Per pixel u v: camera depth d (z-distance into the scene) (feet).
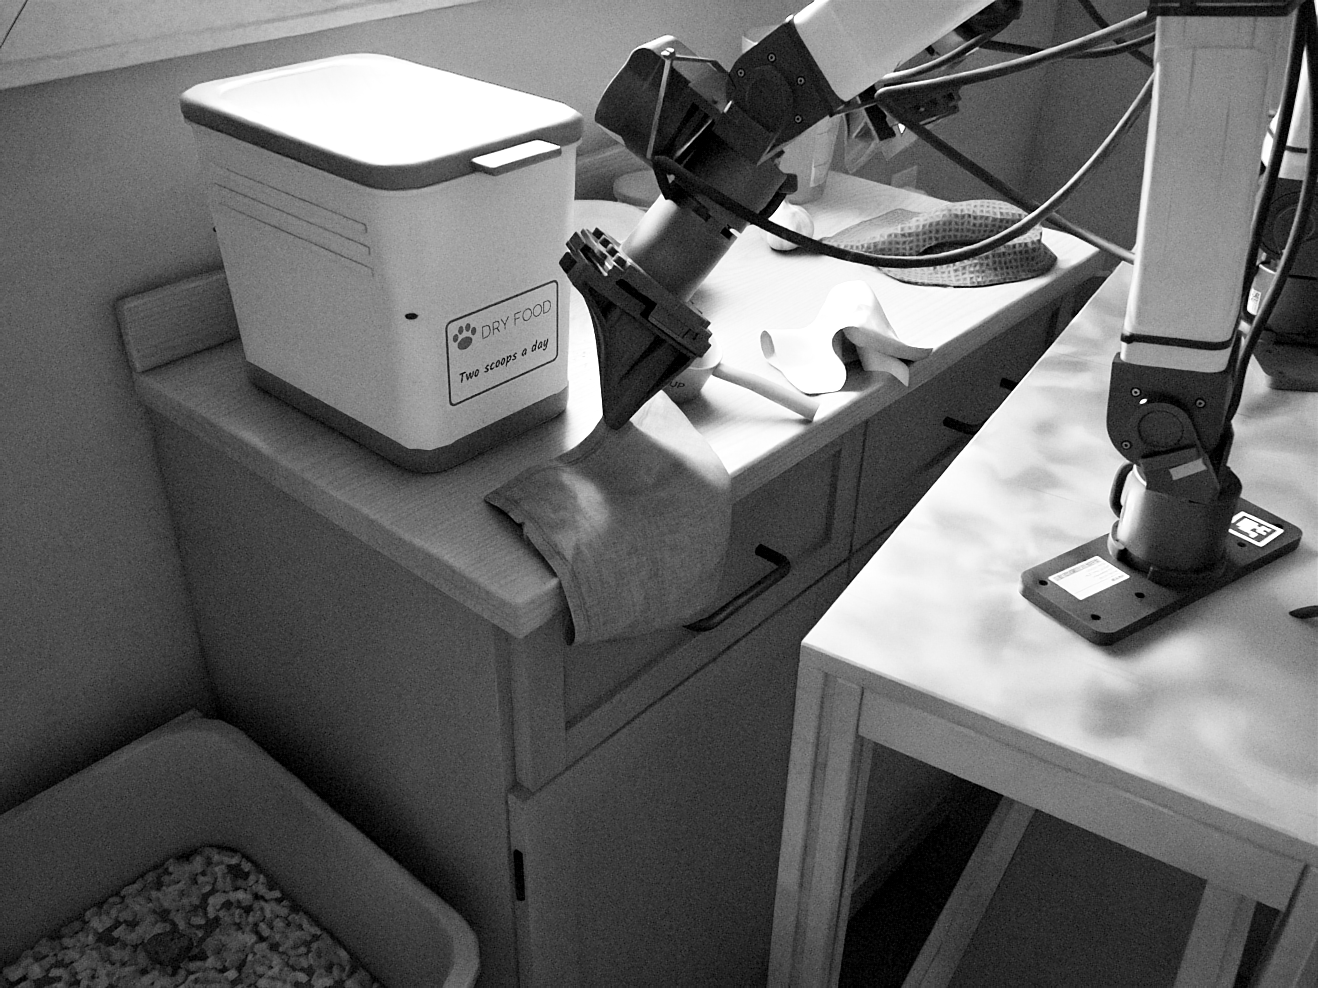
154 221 3.320
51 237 3.129
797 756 2.528
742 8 4.811
